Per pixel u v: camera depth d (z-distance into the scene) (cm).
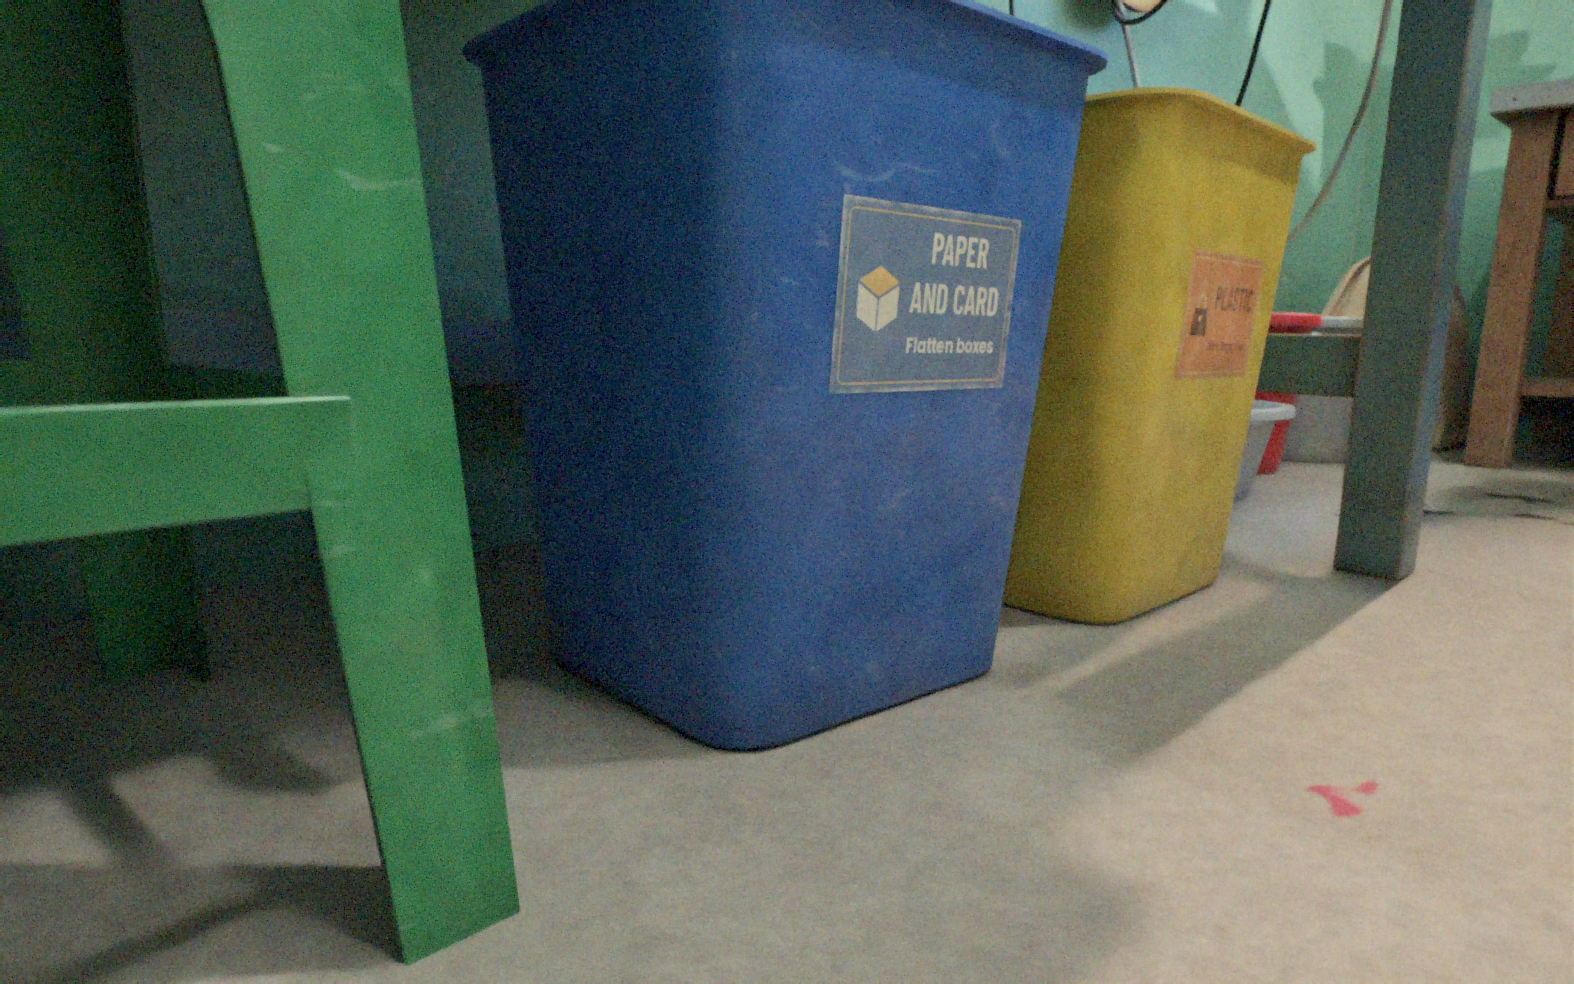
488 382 73.9
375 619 27.1
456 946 29.5
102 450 22.1
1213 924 31.3
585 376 45.9
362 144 25.9
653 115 38.4
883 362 42.6
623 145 40.3
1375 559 77.8
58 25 43.7
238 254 66.1
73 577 62.4
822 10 36.4
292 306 24.9
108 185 46.0
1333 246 203.0
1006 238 46.3
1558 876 34.5
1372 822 38.1
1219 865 34.8
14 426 20.9
